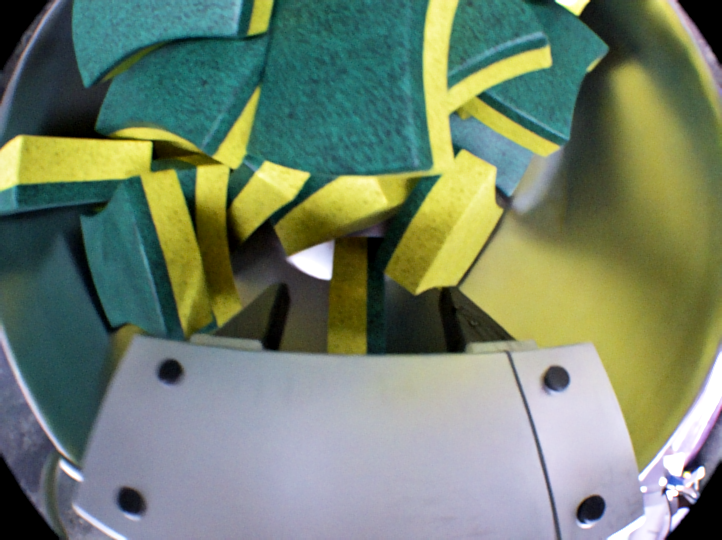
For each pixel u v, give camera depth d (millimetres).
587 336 154
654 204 126
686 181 99
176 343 60
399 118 73
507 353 60
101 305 149
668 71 83
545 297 187
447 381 56
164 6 61
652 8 62
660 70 89
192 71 95
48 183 74
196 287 122
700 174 87
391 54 70
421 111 75
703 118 72
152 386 51
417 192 143
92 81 76
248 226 165
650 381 102
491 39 76
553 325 176
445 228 136
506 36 73
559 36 103
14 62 56
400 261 147
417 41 69
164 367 53
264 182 125
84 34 60
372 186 126
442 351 208
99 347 136
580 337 158
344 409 51
